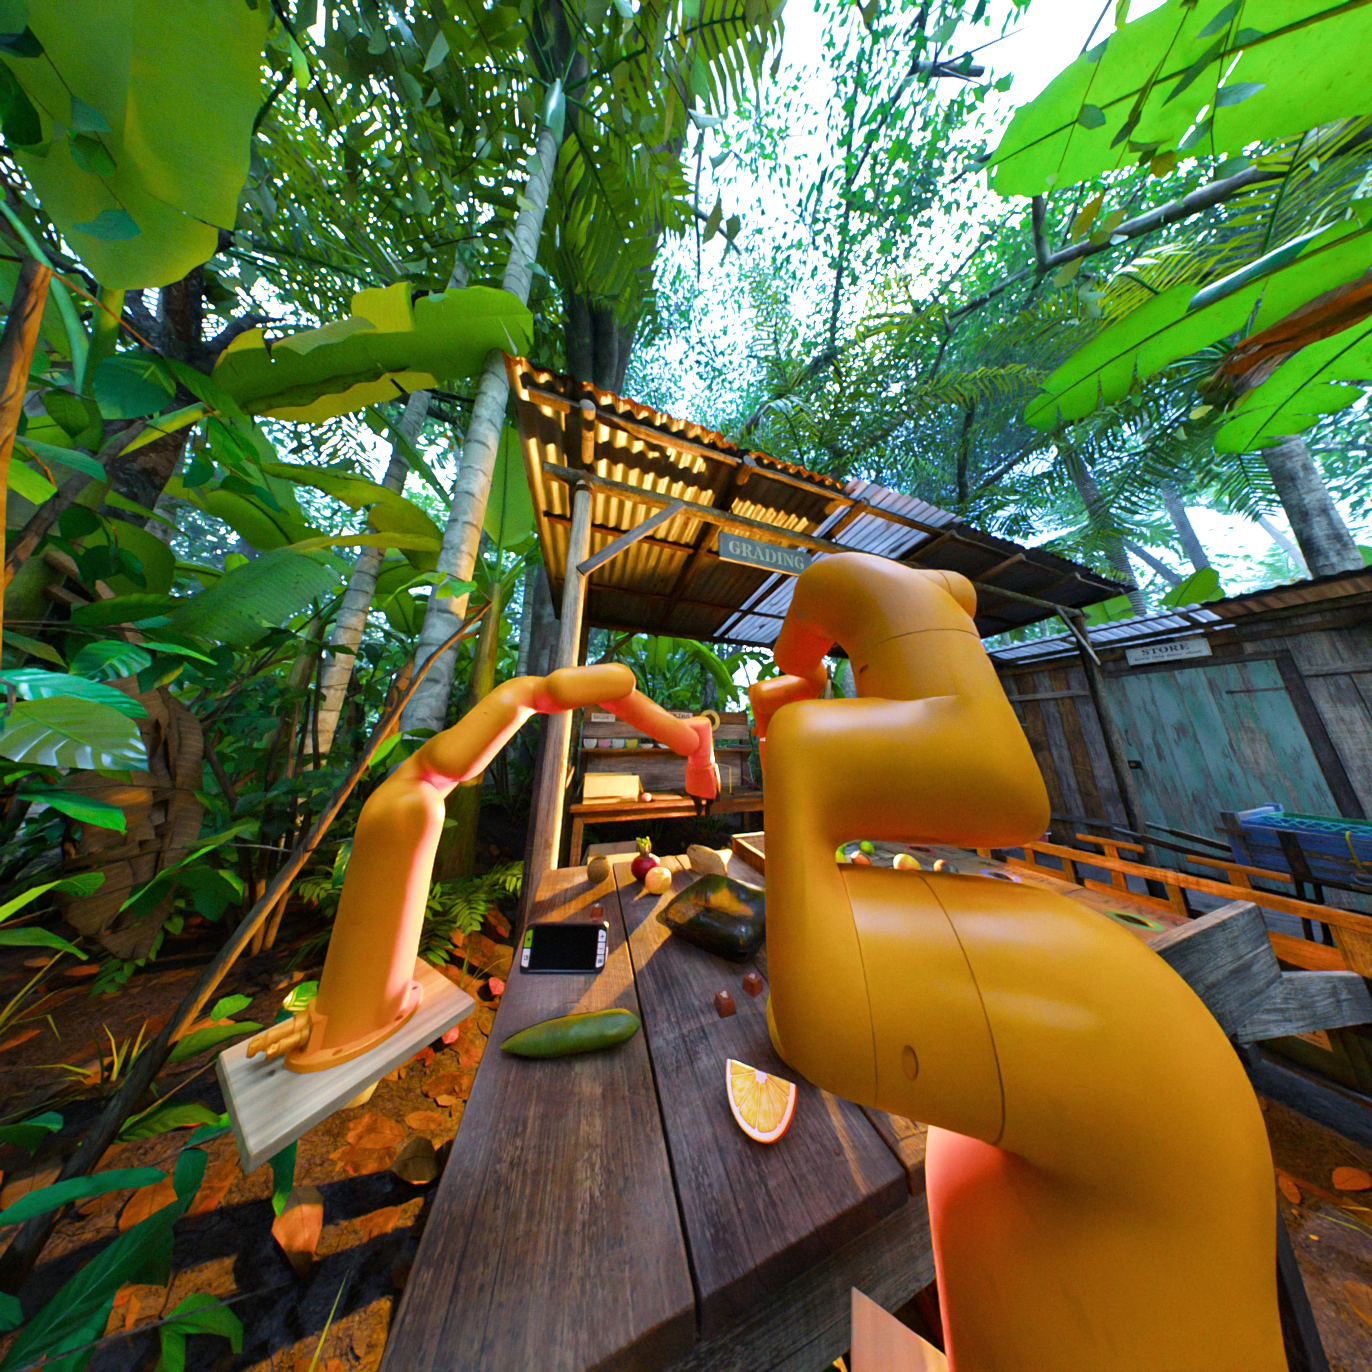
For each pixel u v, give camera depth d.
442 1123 0.927
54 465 0.845
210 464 0.722
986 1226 0.121
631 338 4.577
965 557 2.141
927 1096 0.116
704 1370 0.224
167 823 0.824
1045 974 0.120
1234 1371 0.086
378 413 2.195
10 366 0.288
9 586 0.775
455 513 1.292
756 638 3.491
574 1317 0.210
